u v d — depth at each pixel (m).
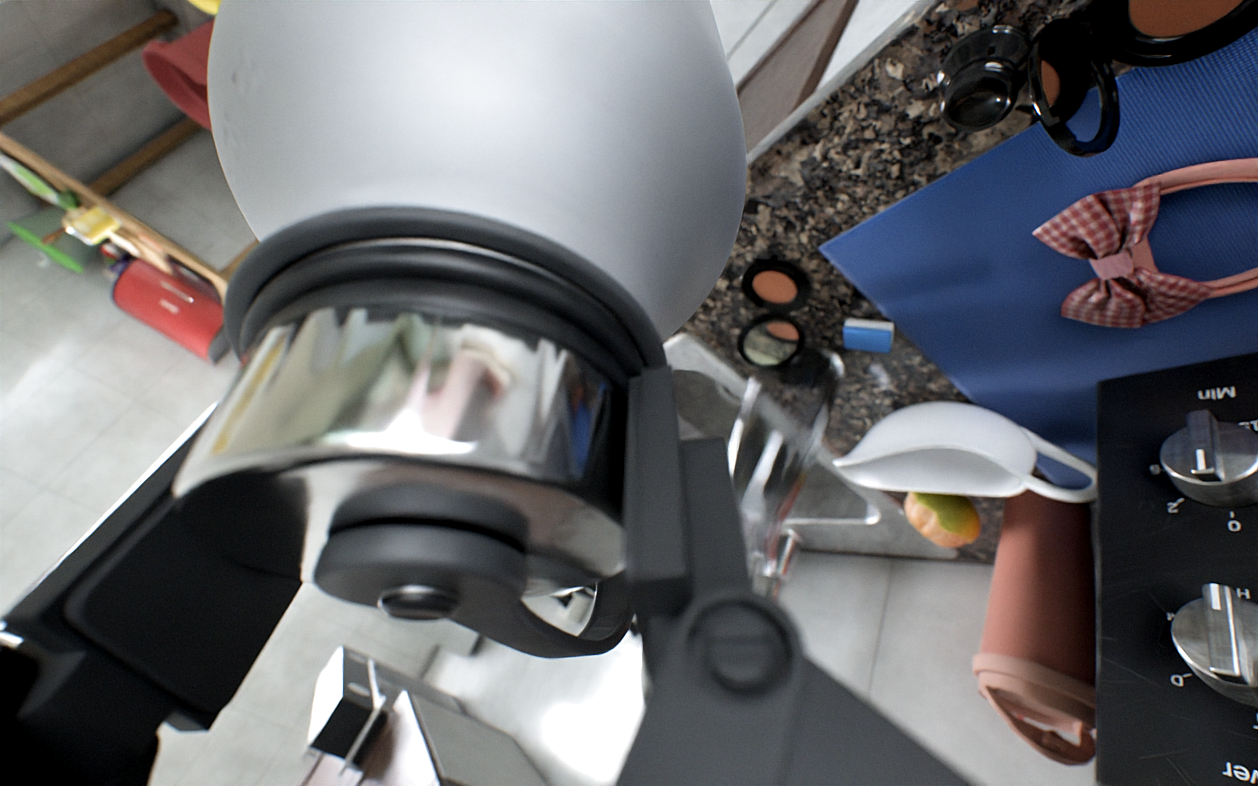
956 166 0.293
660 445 0.065
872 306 0.402
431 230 0.067
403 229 0.066
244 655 0.081
